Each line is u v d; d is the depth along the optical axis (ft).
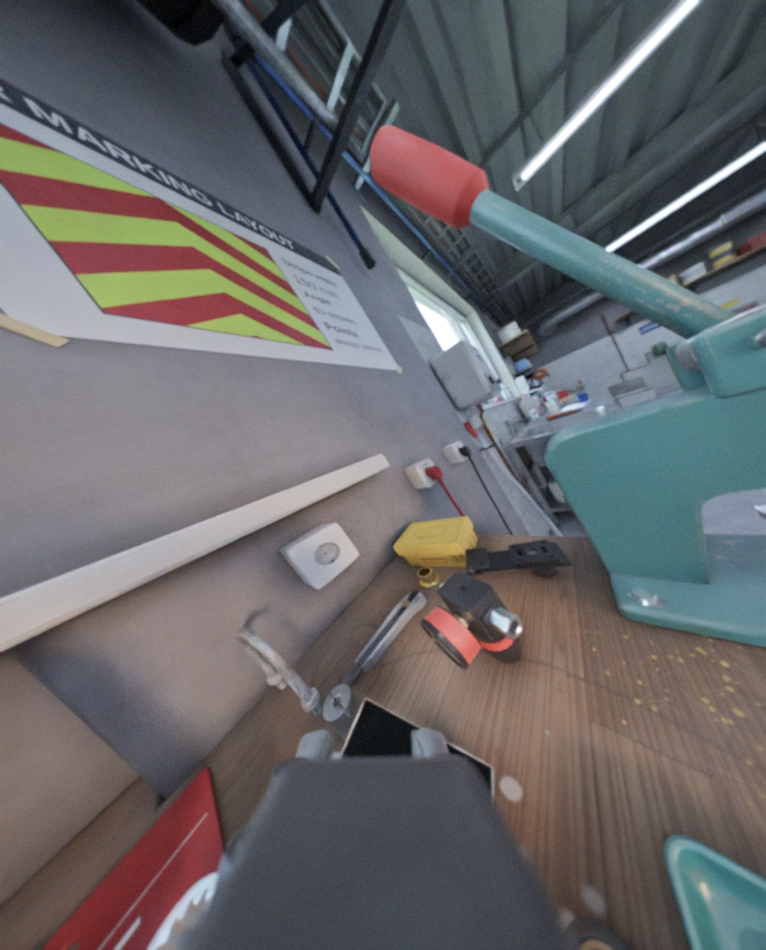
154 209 1.150
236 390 1.105
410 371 2.568
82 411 0.731
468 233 7.727
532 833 0.348
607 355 15.295
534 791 0.384
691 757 0.361
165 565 0.617
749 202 9.421
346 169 4.345
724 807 0.314
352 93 1.733
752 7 4.755
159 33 1.690
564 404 7.623
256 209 1.722
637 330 14.030
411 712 0.564
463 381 3.361
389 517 1.504
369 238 3.809
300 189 2.307
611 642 0.551
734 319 0.375
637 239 12.473
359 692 0.662
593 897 0.290
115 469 0.734
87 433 0.721
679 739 0.381
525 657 0.589
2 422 0.622
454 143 5.257
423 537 1.188
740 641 0.461
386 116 3.544
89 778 0.618
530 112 4.981
